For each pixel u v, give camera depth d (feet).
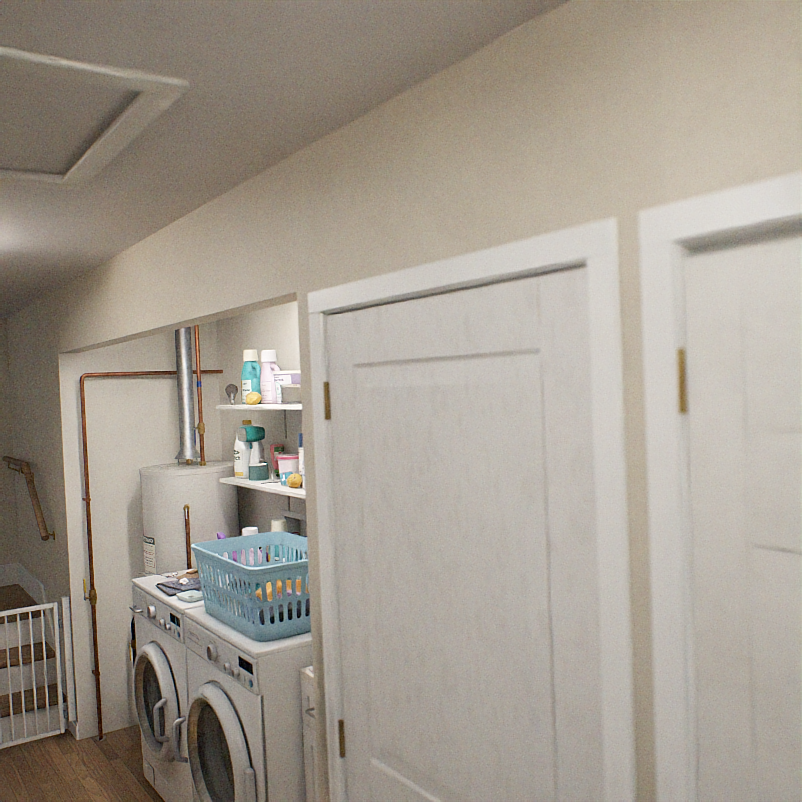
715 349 3.446
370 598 5.882
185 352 14.006
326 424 6.224
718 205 3.347
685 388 3.558
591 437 4.046
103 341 11.500
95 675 14.065
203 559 10.108
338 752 6.271
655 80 3.629
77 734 14.108
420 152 5.107
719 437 3.450
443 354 5.009
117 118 5.454
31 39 4.208
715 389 3.455
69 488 14.064
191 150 6.284
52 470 14.829
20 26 4.054
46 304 14.599
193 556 13.398
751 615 3.376
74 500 14.111
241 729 9.093
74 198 7.628
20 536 18.067
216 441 15.638
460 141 4.778
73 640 14.084
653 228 3.621
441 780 5.242
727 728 3.477
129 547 14.660
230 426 15.299
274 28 4.216
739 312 3.345
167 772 11.504
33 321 15.669
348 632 6.137
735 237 3.408
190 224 8.468
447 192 4.902
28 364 16.298
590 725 4.137
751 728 3.383
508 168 4.450
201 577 10.281
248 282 7.334
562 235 4.078
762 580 3.331
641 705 3.860
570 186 4.082
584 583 4.129
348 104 5.408
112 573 14.481
